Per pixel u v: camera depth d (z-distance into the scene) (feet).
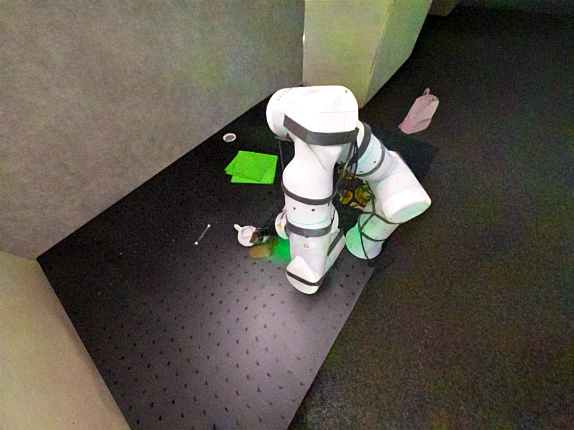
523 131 7.515
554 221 5.495
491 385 3.780
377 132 4.337
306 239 1.462
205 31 4.443
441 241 5.369
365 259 2.844
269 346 2.349
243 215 3.367
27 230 3.689
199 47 4.504
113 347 2.433
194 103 5.041
